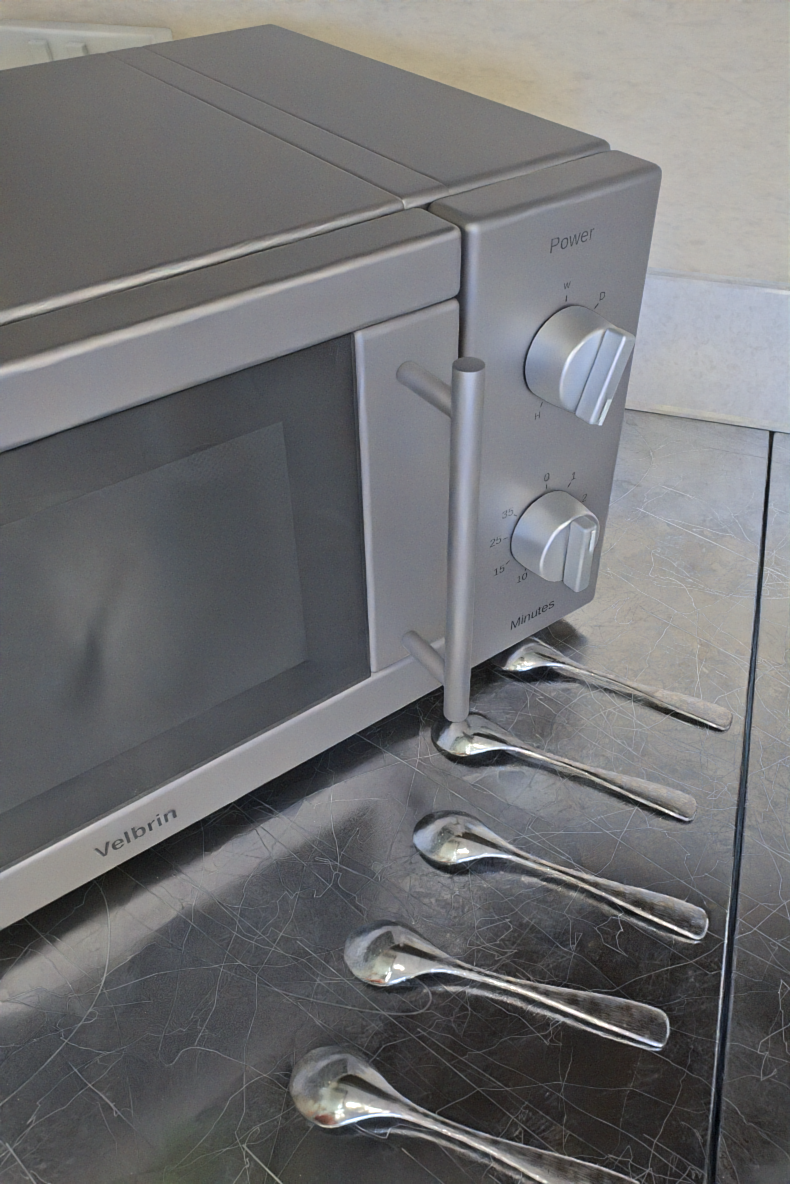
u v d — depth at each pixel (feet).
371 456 1.281
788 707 1.702
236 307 1.040
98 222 1.178
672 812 1.529
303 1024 1.302
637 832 1.517
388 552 1.407
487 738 1.618
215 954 1.379
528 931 1.396
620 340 1.291
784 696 1.721
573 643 1.830
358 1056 1.242
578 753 1.635
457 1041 1.281
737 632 1.844
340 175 1.285
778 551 2.020
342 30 2.133
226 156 1.351
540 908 1.423
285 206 1.205
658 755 1.628
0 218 1.194
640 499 2.164
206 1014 1.315
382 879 1.463
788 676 1.757
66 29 2.225
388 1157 1.179
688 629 1.852
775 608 1.891
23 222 1.182
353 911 1.425
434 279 1.181
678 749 1.637
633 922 1.403
